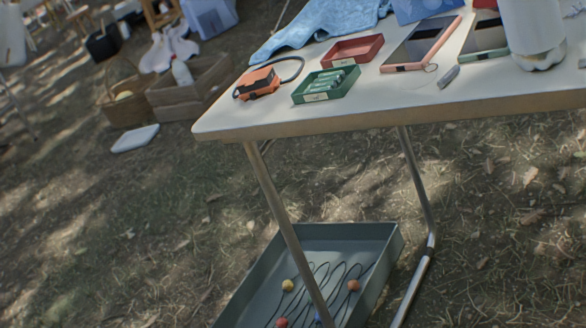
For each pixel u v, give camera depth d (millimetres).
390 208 1932
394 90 865
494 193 1789
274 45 1208
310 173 2301
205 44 4346
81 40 6667
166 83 3421
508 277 1505
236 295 1762
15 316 2296
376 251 1776
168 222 2413
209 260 2091
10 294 2461
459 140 2089
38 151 3916
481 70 814
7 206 3328
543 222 1610
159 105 3383
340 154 2328
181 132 3144
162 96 3245
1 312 2367
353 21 1134
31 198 3278
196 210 2413
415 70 891
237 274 1963
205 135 1021
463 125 2155
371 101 865
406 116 824
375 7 1122
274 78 1044
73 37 7143
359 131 2414
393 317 1553
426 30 966
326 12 1171
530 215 1641
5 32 4871
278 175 2384
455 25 954
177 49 4400
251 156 1072
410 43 949
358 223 1803
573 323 1314
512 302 1436
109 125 3737
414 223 1824
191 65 3450
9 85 6449
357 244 1836
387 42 1019
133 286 2143
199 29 4399
